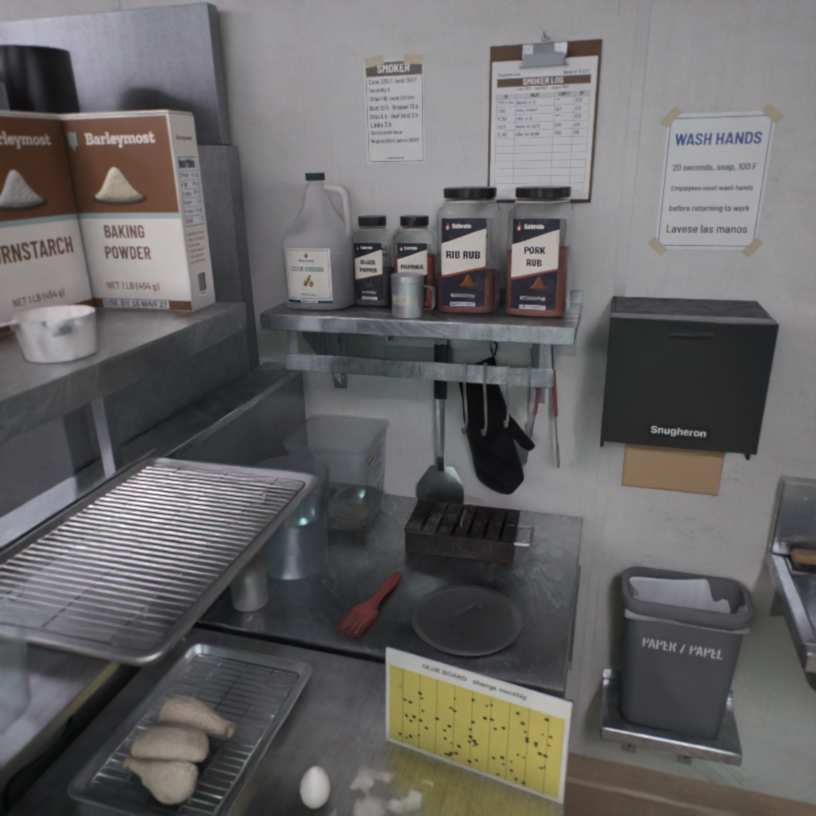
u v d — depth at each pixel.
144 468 1.161
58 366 0.737
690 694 1.645
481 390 1.627
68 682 0.707
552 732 0.939
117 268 0.997
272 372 1.759
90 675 0.716
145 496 1.094
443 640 1.288
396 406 1.792
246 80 1.612
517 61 1.429
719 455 1.407
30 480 1.253
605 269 1.526
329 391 1.834
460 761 1.022
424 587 1.456
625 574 1.690
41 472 1.238
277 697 1.140
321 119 1.593
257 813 0.960
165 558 0.921
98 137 0.934
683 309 1.393
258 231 1.735
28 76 1.422
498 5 1.409
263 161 1.668
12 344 0.832
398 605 1.399
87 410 1.236
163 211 0.947
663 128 1.400
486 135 1.502
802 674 1.721
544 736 0.946
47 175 0.921
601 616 1.830
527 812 0.952
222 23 1.583
